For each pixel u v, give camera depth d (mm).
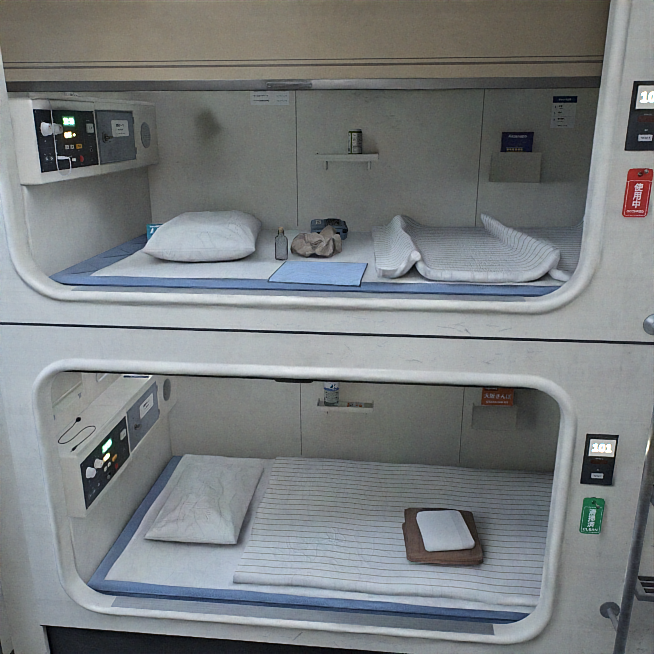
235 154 2546
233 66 1577
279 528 2364
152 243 1901
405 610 2027
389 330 1685
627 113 1471
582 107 2365
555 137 2406
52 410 1914
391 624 1974
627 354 1639
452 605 2025
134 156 2334
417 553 2154
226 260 1973
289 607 2067
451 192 2504
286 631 2016
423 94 2408
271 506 2498
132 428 2386
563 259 1871
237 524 2318
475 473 2728
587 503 1766
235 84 1585
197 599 2095
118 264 1956
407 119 2440
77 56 1608
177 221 1994
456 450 2833
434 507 2490
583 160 2420
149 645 2135
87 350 1793
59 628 2153
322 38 1537
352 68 1550
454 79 1530
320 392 2817
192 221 2000
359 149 2431
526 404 2735
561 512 1776
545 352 1659
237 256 1935
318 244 2005
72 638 2161
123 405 2303
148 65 1597
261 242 2309
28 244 1763
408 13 1502
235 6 1536
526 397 2726
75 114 1889
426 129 2444
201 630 2049
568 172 2438
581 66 1498
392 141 2470
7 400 1868
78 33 1592
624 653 1777
